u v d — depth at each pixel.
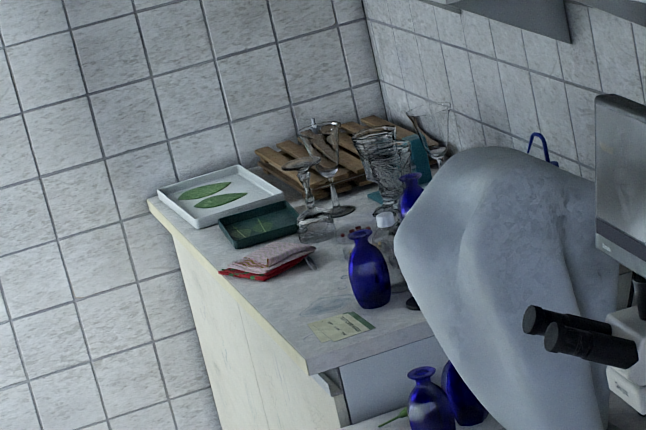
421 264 2.306
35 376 3.908
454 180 2.329
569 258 2.309
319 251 3.227
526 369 2.257
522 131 3.210
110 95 3.820
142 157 3.872
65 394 3.939
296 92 3.947
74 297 3.897
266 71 3.915
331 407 2.774
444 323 2.306
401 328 2.745
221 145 3.921
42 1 3.730
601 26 2.739
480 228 2.221
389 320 2.790
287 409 3.154
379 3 3.826
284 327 2.869
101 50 3.792
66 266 3.875
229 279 3.185
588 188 2.285
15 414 3.914
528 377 2.262
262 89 3.921
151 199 3.874
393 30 3.785
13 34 3.727
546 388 2.265
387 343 2.743
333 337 2.769
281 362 3.075
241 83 3.903
